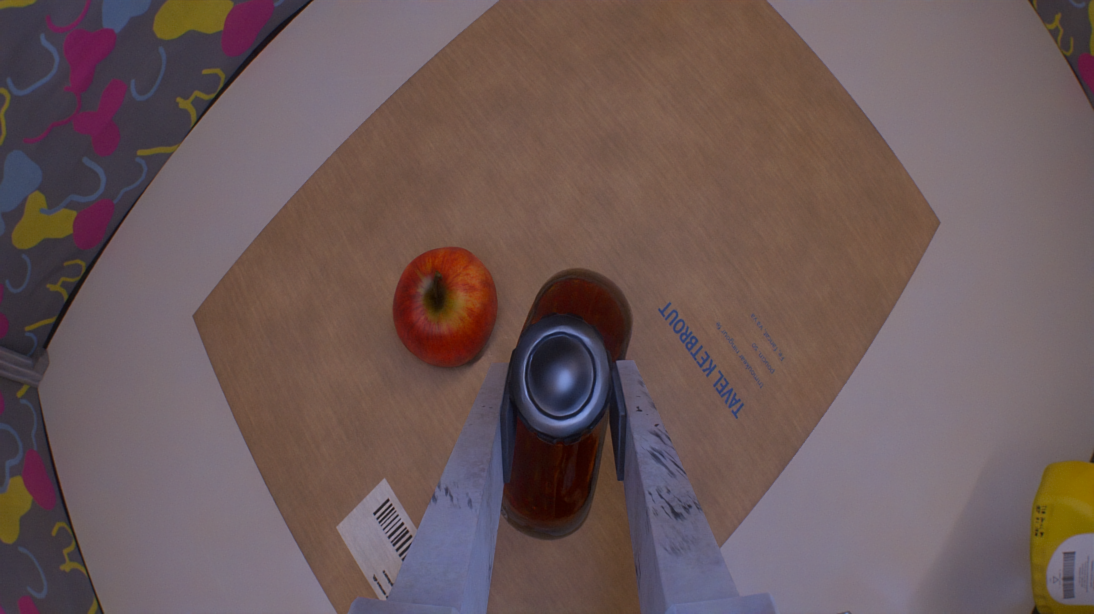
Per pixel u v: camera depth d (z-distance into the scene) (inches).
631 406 6.06
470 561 3.96
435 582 3.72
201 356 15.86
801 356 14.20
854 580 12.86
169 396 15.68
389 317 15.39
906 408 13.69
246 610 14.07
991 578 12.02
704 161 15.59
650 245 15.20
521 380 6.28
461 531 4.26
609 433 14.27
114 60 12.99
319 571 14.06
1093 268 13.50
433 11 17.70
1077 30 13.90
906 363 13.96
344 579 13.97
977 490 12.78
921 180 15.08
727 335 14.51
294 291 15.82
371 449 14.67
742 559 13.40
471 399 14.74
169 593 14.28
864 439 13.67
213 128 17.69
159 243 16.94
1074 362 12.94
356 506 14.37
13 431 13.76
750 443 13.87
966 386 13.54
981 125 15.30
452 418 14.68
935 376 13.76
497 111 16.44
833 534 13.23
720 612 3.11
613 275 15.11
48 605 11.47
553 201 15.69
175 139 17.43
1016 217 14.43
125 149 15.57
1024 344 13.48
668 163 15.66
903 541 12.87
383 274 15.67
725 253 14.98
